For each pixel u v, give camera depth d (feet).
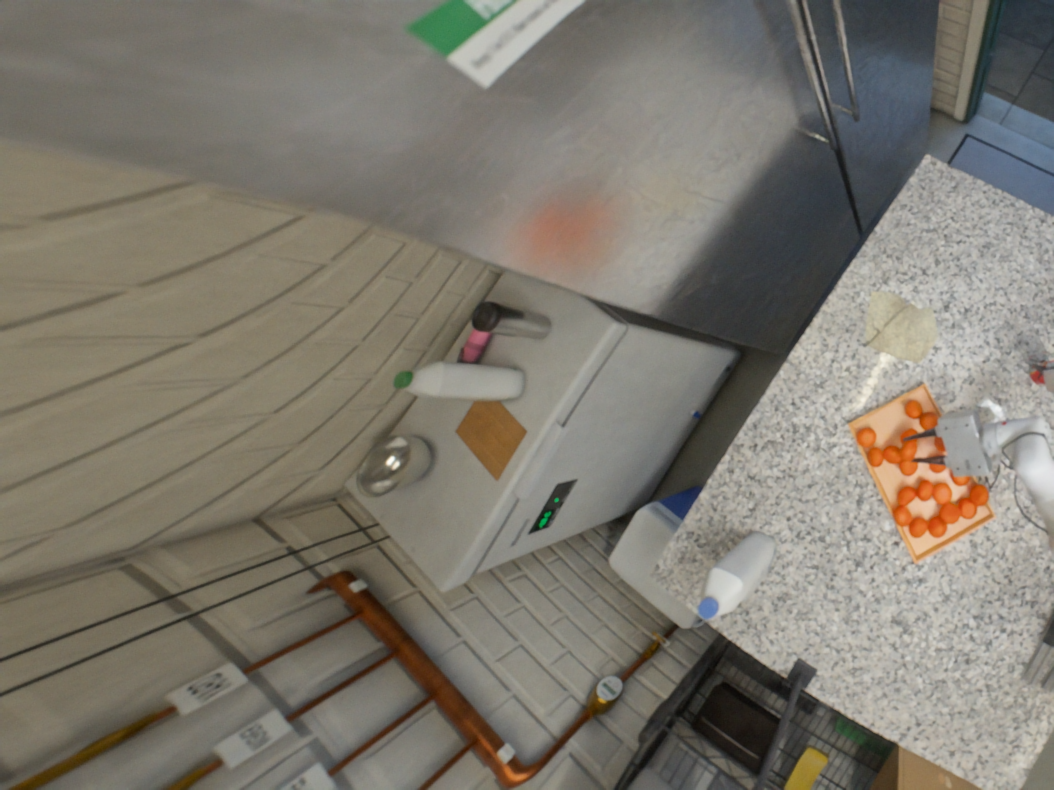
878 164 4.791
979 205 3.635
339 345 2.233
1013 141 6.775
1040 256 3.465
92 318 1.699
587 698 2.398
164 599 1.944
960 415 2.434
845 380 3.106
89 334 1.715
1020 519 2.764
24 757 1.712
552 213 1.438
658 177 1.889
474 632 2.346
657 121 1.705
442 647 2.186
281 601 2.095
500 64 0.987
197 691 1.785
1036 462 1.898
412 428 2.515
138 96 0.630
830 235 4.554
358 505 2.624
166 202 1.648
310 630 2.039
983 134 6.820
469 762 1.879
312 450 2.366
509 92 1.058
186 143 0.662
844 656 2.443
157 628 1.864
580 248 1.652
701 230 2.423
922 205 3.632
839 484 2.849
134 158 0.648
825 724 3.376
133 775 1.697
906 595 2.592
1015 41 7.685
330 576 2.179
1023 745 2.207
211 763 1.680
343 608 2.143
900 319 3.181
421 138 0.889
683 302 2.615
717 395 5.326
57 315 1.665
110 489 1.970
